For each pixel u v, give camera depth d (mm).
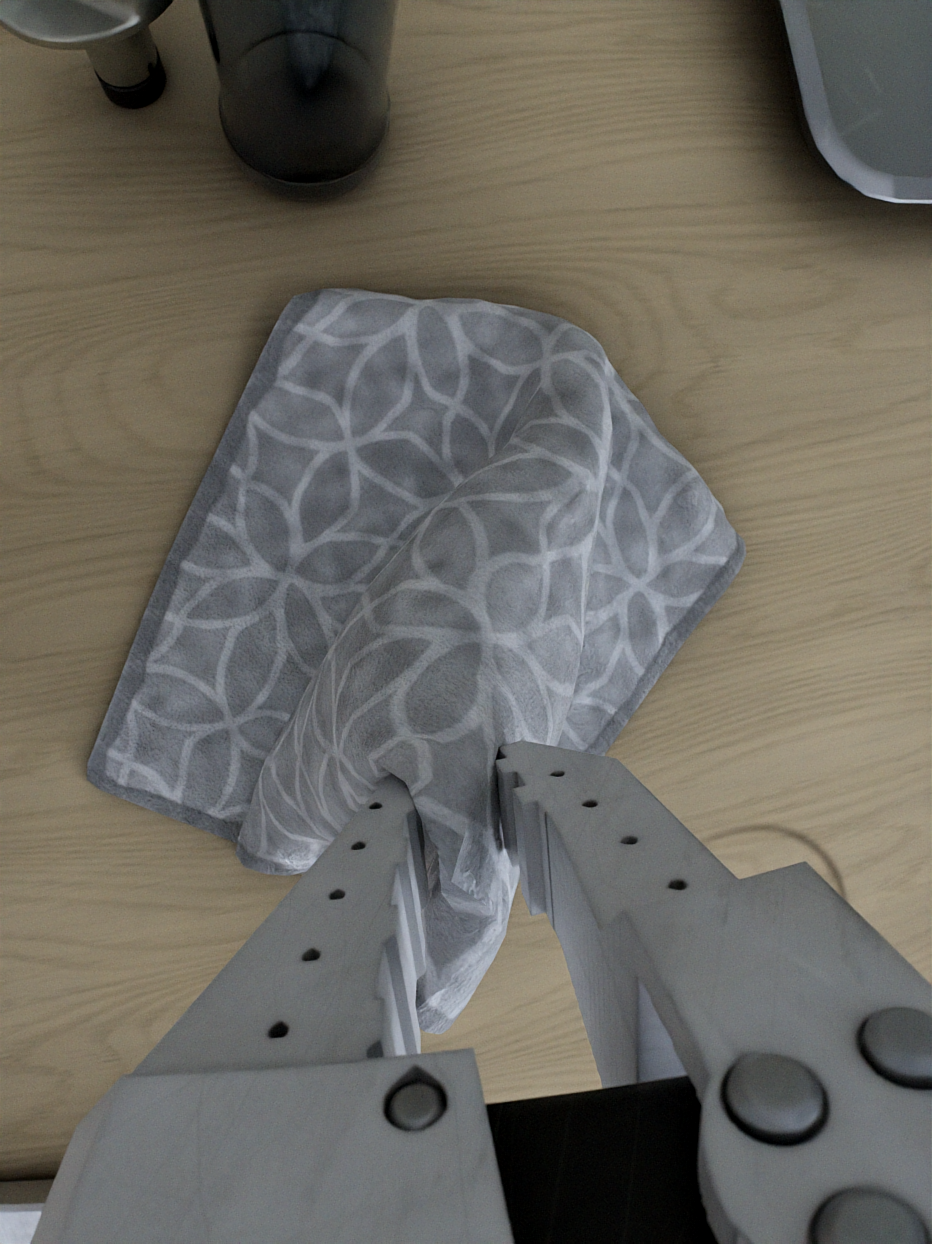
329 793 135
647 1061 61
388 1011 71
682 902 59
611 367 186
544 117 182
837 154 176
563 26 181
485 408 175
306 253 175
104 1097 51
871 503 208
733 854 209
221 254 171
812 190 197
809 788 212
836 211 199
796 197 196
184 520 172
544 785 100
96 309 167
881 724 215
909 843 221
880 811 217
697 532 184
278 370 170
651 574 188
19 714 172
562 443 147
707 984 50
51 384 167
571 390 156
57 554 171
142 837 179
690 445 196
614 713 195
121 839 178
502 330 168
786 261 197
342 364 170
